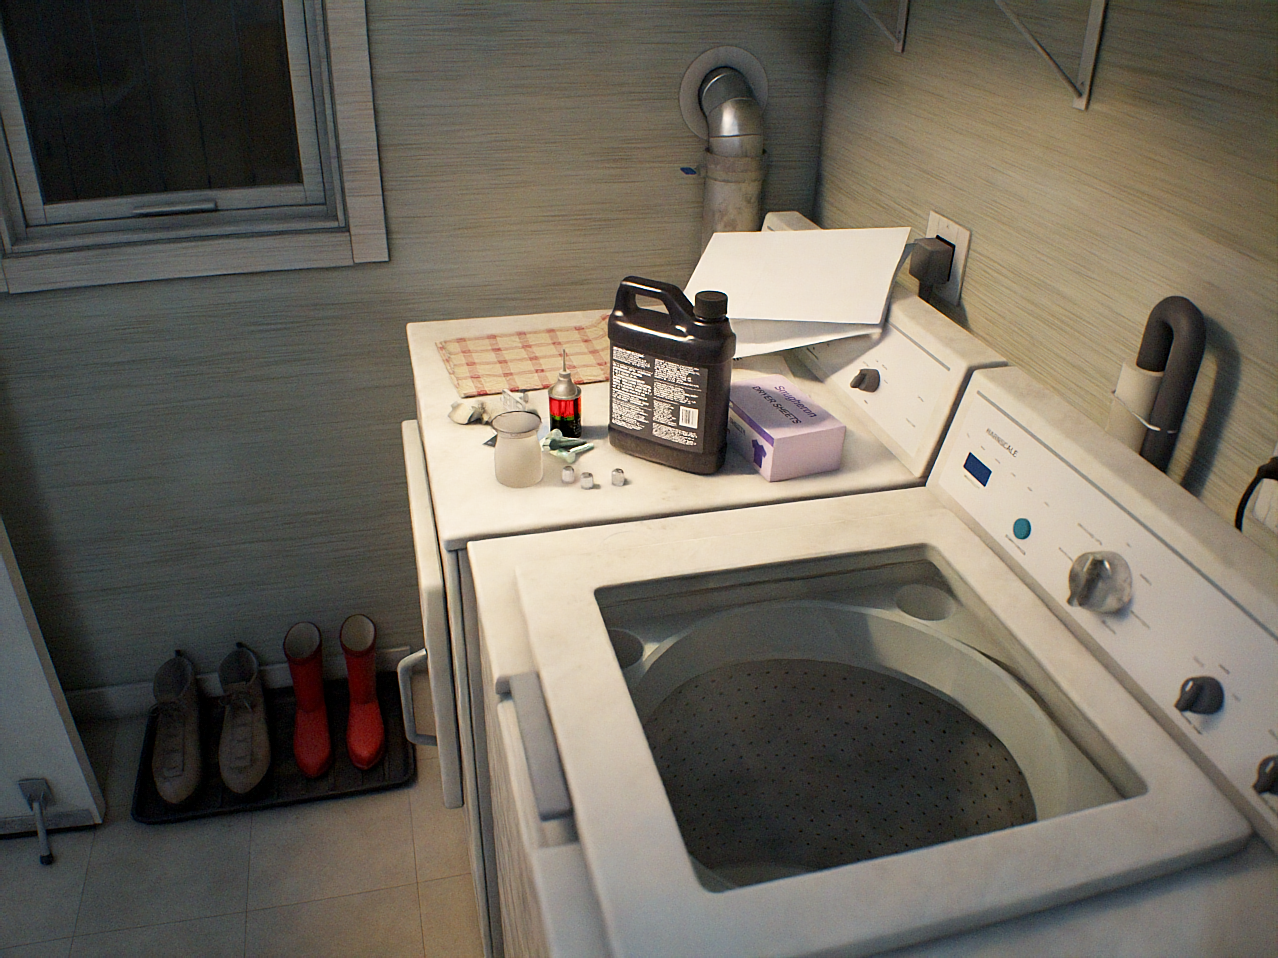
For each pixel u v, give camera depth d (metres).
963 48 1.420
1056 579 1.051
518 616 1.032
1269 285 0.960
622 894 0.720
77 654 2.064
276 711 2.190
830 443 1.285
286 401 1.907
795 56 1.821
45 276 1.665
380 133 1.709
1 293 1.671
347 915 1.759
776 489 1.265
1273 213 0.942
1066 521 1.045
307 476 1.996
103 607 2.025
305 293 1.814
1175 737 0.890
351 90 1.649
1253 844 0.791
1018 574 1.107
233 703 2.016
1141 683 0.933
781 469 1.275
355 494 2.043
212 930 1.716
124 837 1.880
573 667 0.929
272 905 1.769
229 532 2.015
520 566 1.065
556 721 0.870
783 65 1.824
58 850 1.843
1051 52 1.234
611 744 0.846
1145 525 0.946
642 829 0.771
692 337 1.201
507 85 1.722
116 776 2.013
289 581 2.107
